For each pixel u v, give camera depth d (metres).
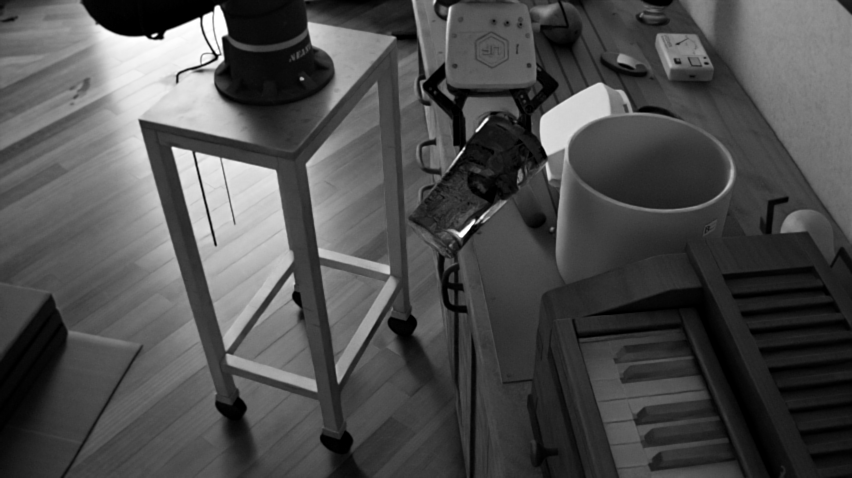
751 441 0.683
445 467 1.836
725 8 1.535
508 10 0.949
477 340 1.031
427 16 1.656
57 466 1.788
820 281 0.778
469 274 1.114
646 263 0.812
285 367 2.028
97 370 1.993
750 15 1.437
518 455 0.908
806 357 0.708
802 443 0.641
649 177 1.114
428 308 2.189
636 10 1.705
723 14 1.547
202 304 1.649
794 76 1.306
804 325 0.740
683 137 1.054
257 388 1.978
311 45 1.453
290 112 1.391
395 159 1.747
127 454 1.826
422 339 2.109
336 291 2.225
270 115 1.383
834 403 0.673
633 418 0.753
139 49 3.163
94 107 2.857
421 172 2.618
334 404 1.732
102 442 1.846
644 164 1.103
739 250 0.805
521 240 1.163
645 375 0.772
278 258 2.312
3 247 2.313
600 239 0.961
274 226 2.411
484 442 1.328
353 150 2.695
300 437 1.880
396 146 1.731
